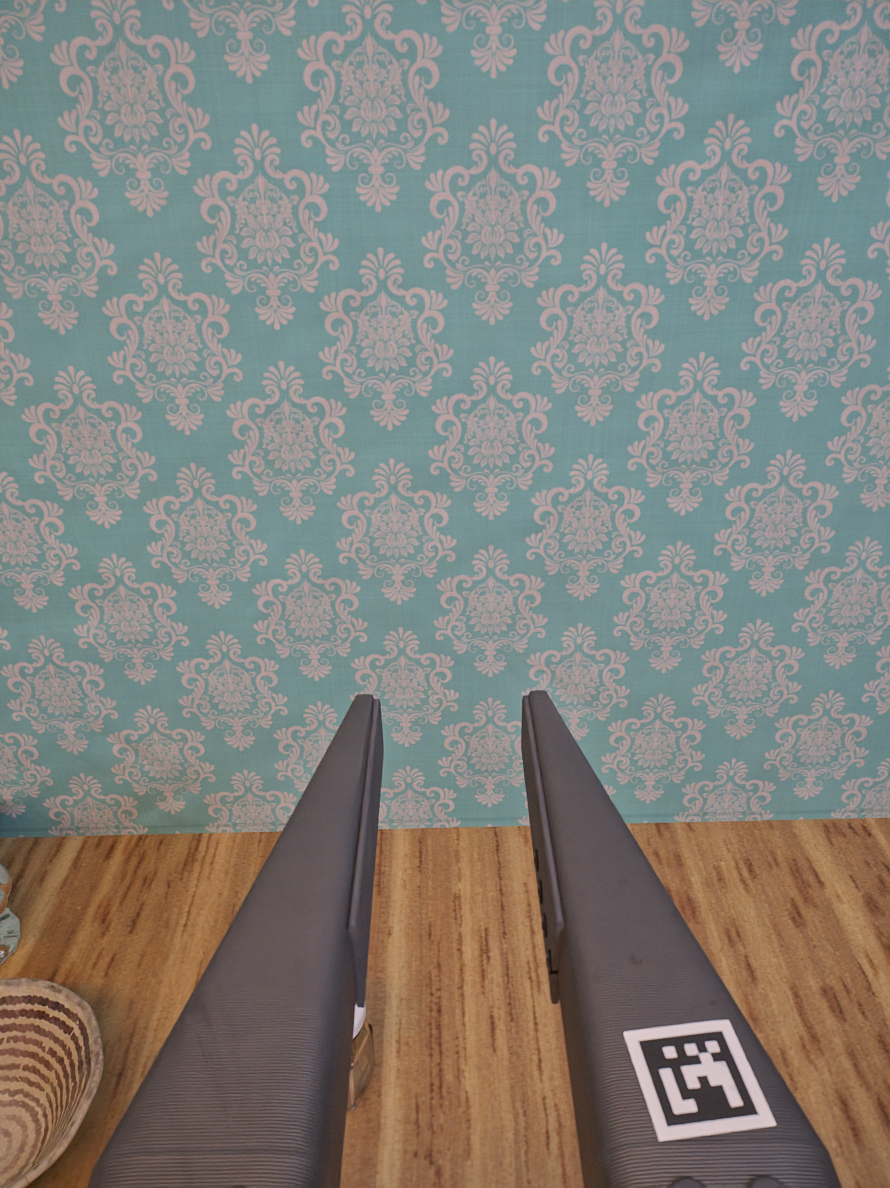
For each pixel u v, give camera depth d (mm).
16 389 570
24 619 654
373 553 631
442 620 659
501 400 577
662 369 568
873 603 656
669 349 562
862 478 607
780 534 627
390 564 635
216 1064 103
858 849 731
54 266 533
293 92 490
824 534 628
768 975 630
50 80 486
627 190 516
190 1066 103
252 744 714
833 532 627
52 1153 472
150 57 481
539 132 501
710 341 560
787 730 714
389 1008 613
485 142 503
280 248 530
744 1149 94
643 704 700
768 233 529
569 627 663
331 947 118
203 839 755
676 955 115
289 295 543
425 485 606
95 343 556
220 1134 96
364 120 497
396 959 647
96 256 531
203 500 609
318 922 121
